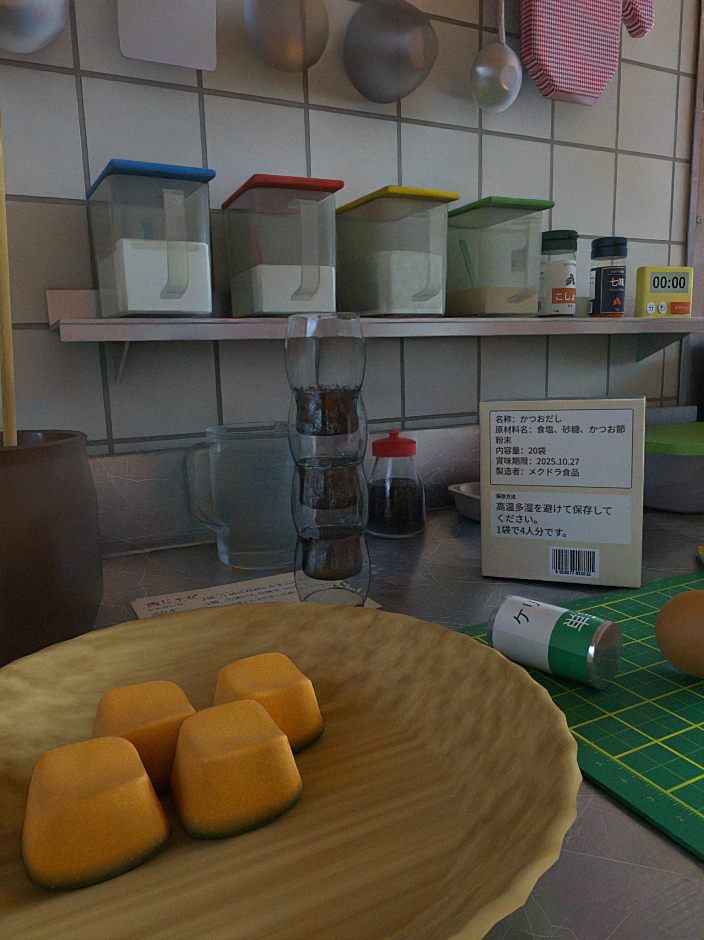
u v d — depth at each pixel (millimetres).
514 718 262
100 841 214
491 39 714
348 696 325
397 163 687
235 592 497
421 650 323
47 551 382
